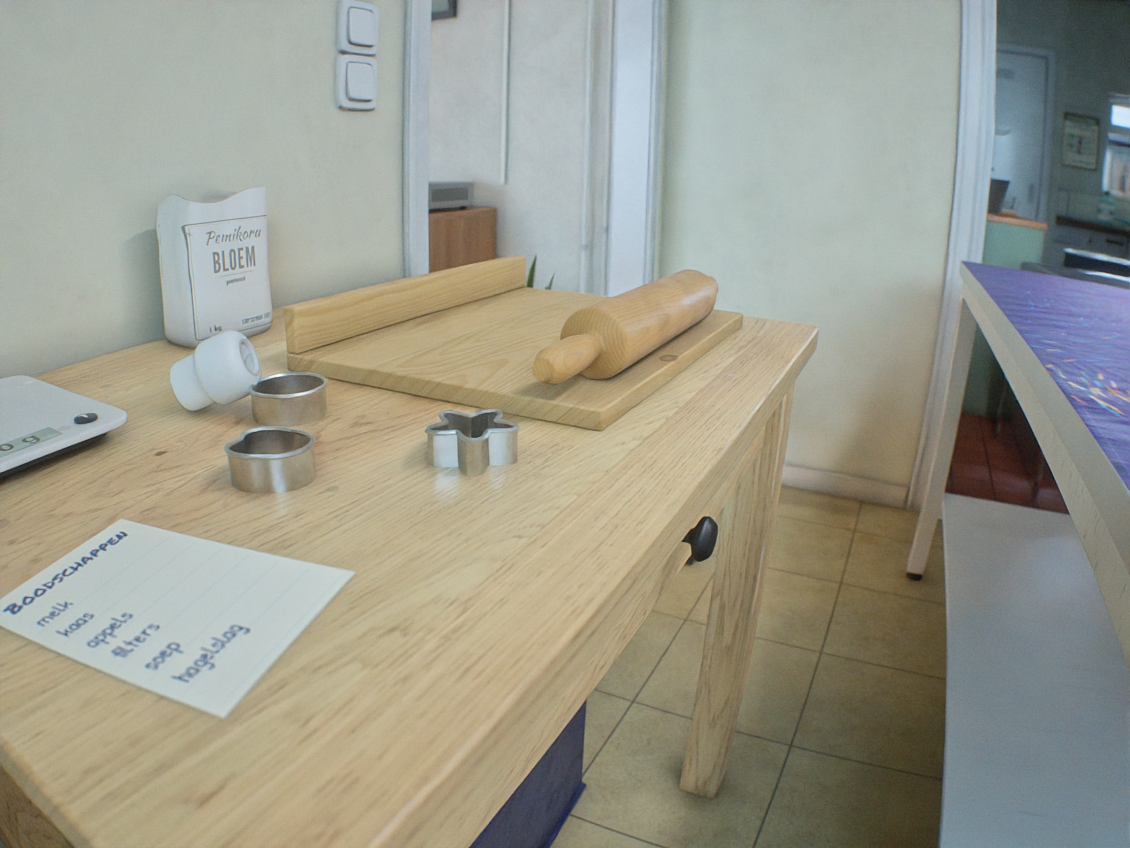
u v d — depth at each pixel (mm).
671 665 1387
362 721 228
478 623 287
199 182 754
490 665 262
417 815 196
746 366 668
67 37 554
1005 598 1170
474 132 2342
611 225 2079
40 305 604
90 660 237
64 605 268
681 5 1916
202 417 503
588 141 2139
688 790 1064
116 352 681
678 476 430
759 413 567
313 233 939
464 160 2390
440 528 362
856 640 1446
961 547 1358
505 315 775
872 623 1503
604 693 1306
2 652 232
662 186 2102
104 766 190
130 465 416
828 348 2035
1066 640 1030
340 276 1004
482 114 2309
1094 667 951
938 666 1340
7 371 582
